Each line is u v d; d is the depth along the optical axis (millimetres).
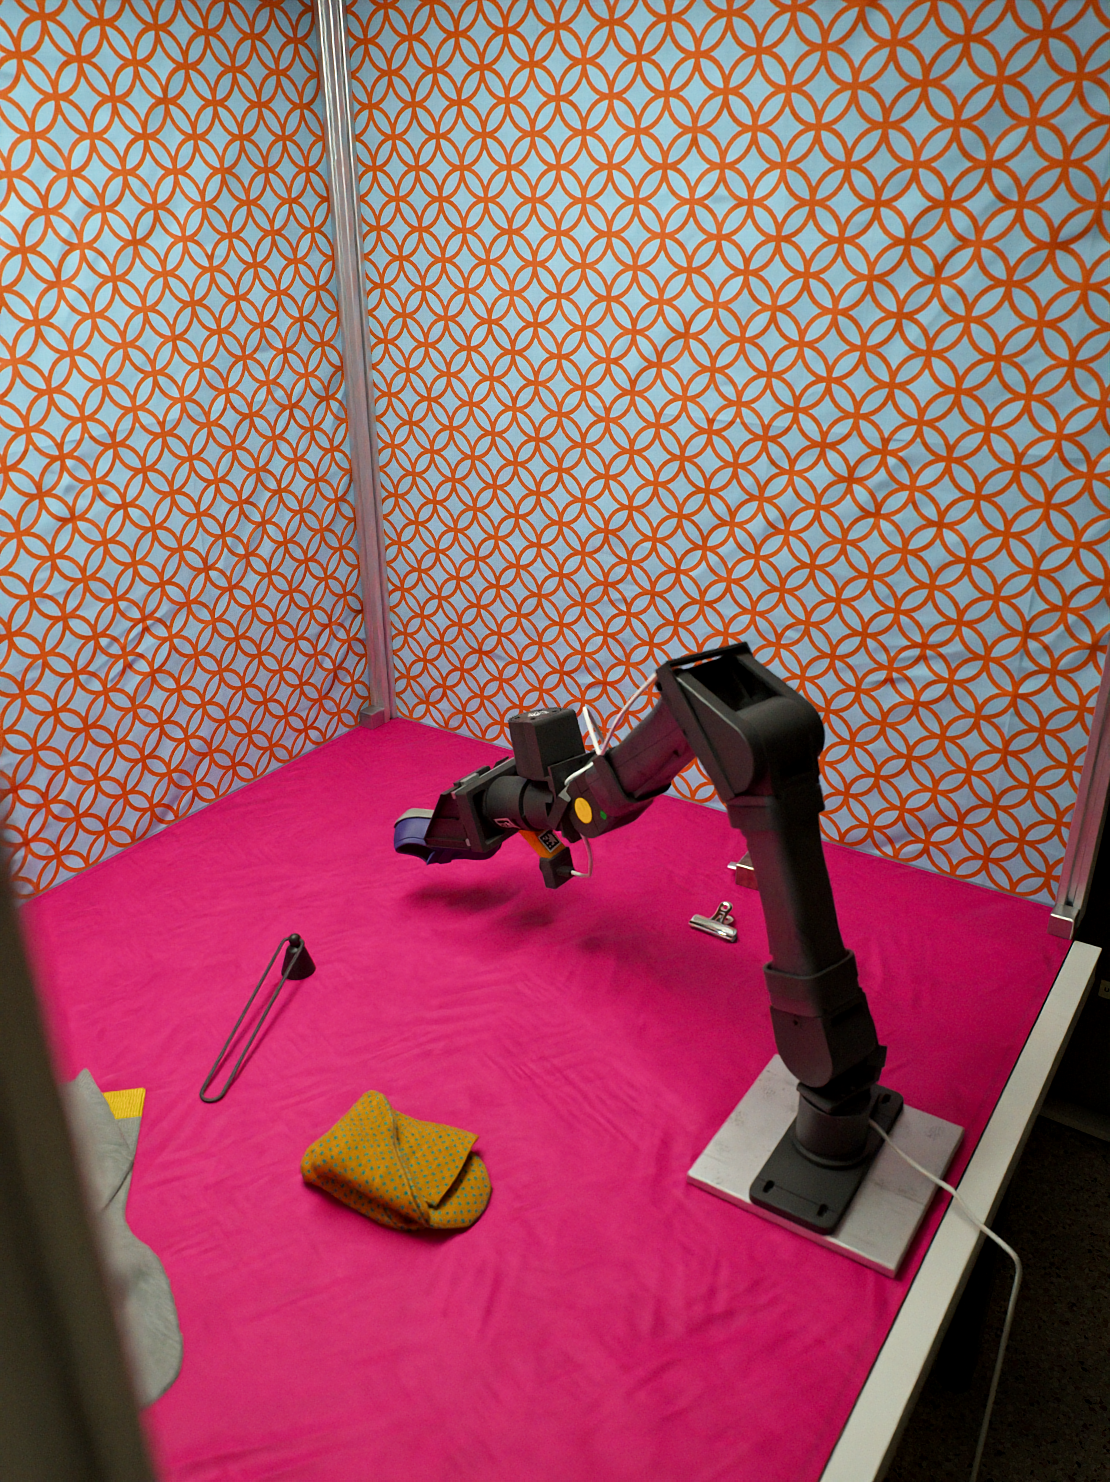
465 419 1646
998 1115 1126
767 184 1304
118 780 1536
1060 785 1370
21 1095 178
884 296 1280
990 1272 1614
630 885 1484
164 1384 880
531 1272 969
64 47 1252
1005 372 1241
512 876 1505
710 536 1502
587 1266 974
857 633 1440
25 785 1423
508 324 1552
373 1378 886
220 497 1566
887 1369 892
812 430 1378
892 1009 1263
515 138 1450
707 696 976
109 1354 207
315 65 1529
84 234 1320
